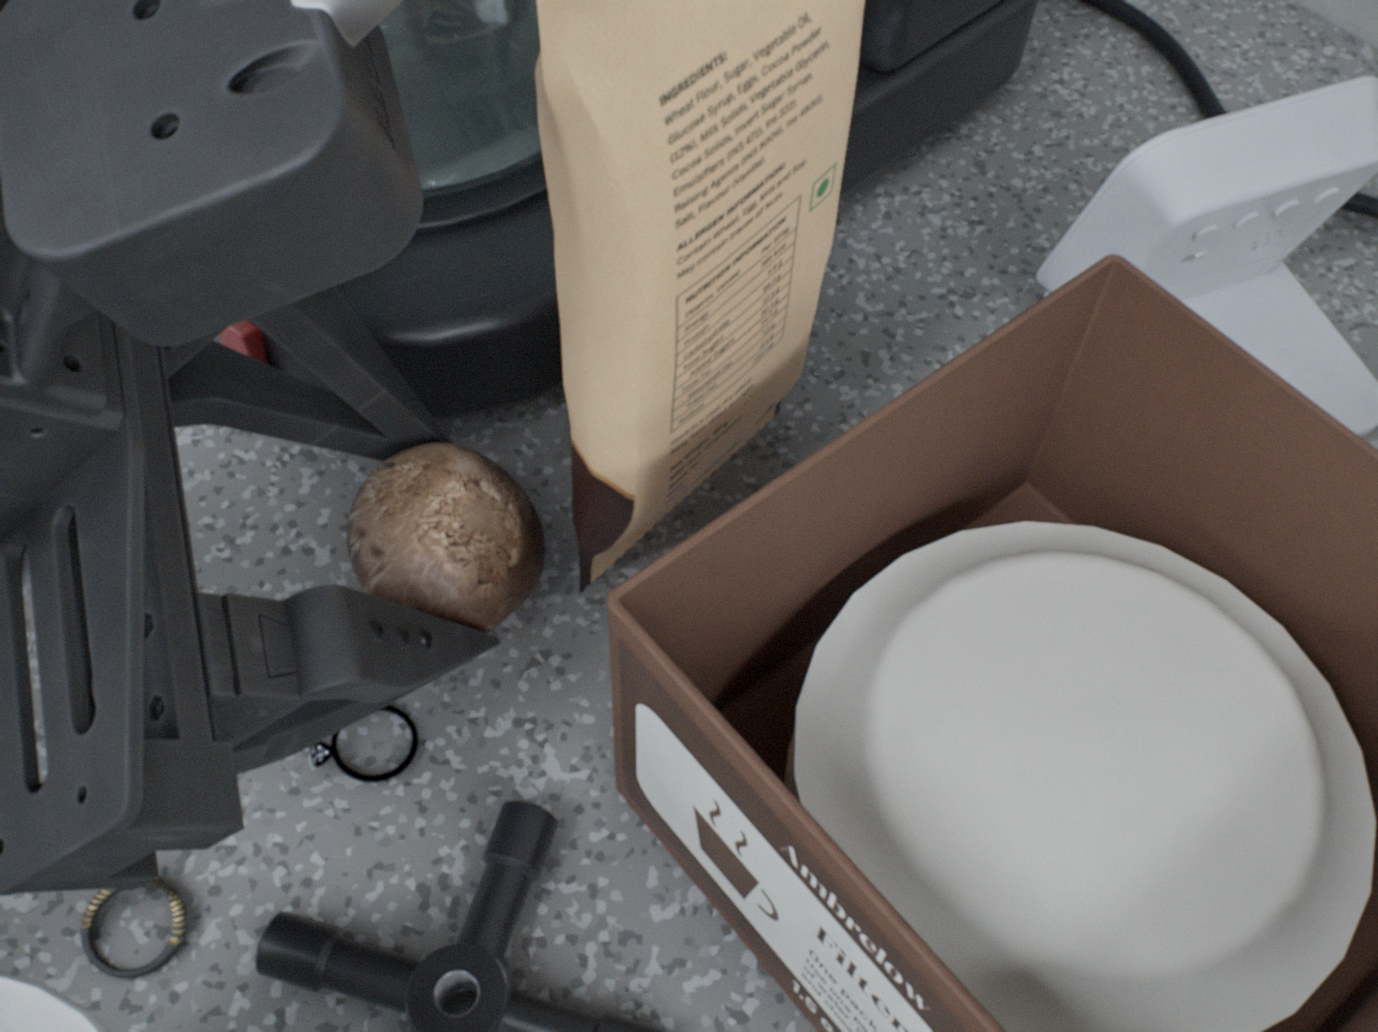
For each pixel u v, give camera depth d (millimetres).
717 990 291
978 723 273
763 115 240
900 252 408
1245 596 317
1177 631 286
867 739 273
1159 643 284
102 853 218
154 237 171
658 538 352
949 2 379
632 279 245
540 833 296
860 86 385
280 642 249
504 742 320
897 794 265
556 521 354
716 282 262
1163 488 319
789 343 311
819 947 251
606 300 250
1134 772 267
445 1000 287
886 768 268
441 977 278
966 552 306
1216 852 260
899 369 384
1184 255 353
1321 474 279
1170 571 305
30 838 220
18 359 206
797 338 314
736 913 285
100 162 174
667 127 223
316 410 322
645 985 291
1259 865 259
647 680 247
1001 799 264
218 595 244
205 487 357
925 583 299
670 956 294
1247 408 285
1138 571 295
